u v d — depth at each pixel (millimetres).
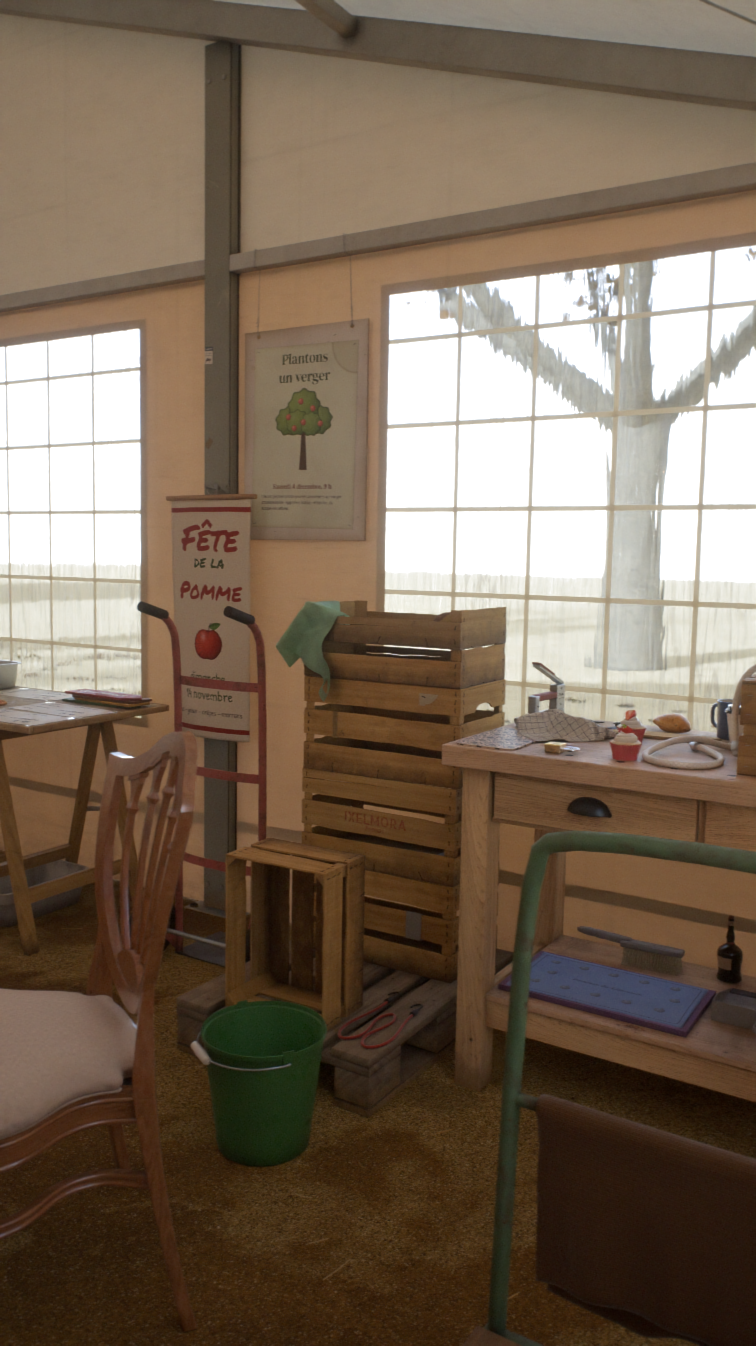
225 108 3501
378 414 3346
